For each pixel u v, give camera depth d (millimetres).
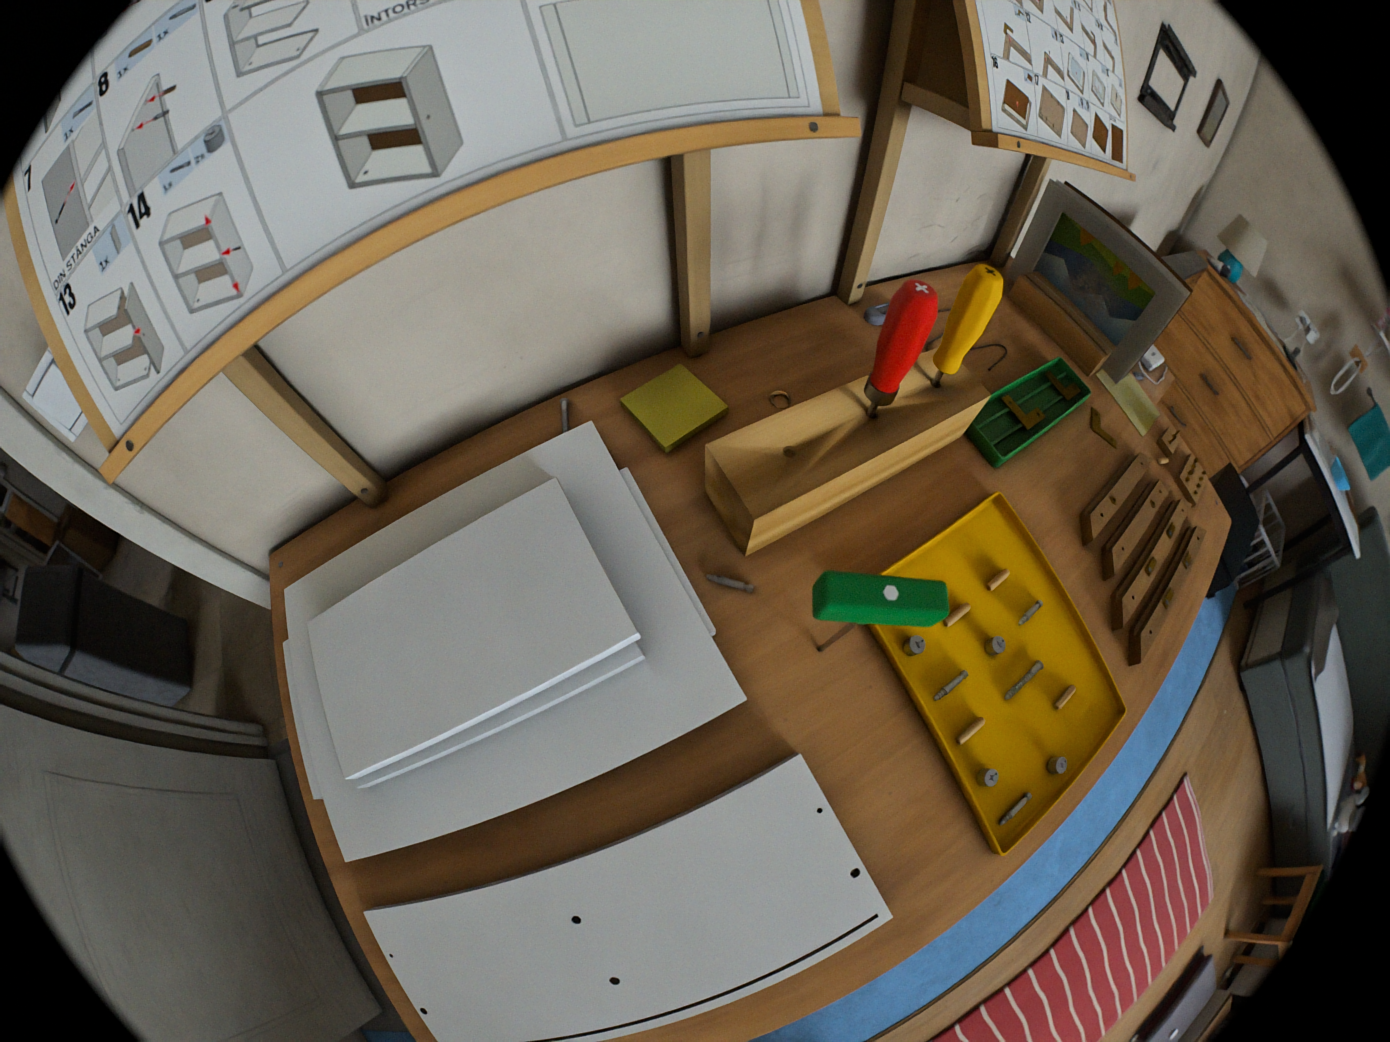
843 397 344
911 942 212
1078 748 259
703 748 301
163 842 361
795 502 312
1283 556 803
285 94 75
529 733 292
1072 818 761
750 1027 190
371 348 303
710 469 347
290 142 91
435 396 381
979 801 257
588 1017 189
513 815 280
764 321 486
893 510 375
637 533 357
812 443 326
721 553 366
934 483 385
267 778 849
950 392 345
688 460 407
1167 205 638
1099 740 255
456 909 230
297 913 613
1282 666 517
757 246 408
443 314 318
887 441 324
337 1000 480
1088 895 619
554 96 129
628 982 206
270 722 993
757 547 360
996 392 409
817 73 153
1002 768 266
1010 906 682
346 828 250
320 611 337
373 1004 568
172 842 388
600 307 394
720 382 446
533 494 340
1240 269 577
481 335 355
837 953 217
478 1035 171
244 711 1001
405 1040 530
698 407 420
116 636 700
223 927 361
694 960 214
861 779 281
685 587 339
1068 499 369
